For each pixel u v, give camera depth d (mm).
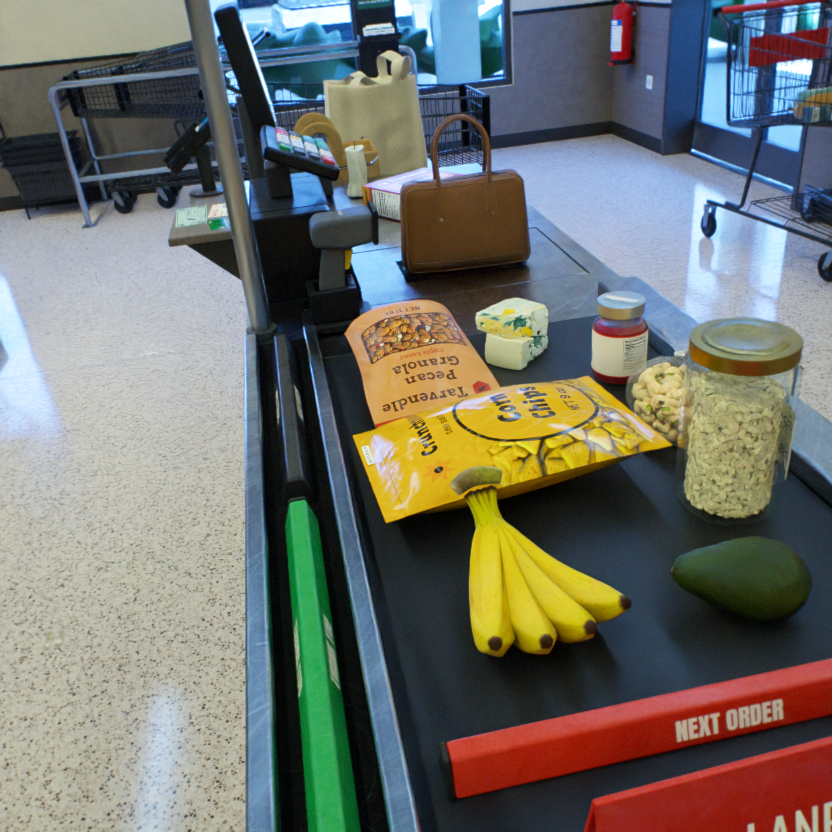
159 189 5523
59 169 5547
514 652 647
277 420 988
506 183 1372
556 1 5966
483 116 3000
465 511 817
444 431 827
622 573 717
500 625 607
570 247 1500
